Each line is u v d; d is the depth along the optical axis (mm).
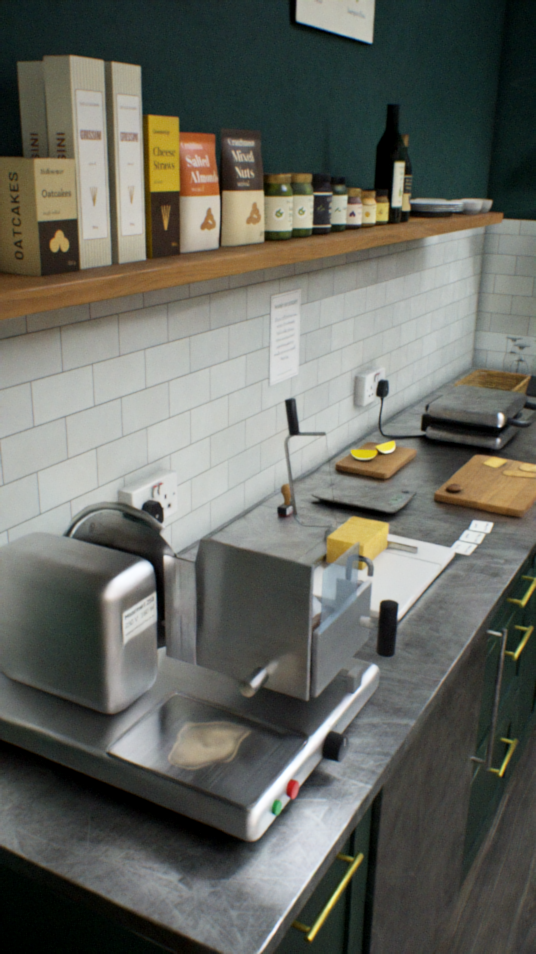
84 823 1121
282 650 1201
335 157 2225
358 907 1357
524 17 3191
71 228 1161
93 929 1038
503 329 3536
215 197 1465
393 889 1480
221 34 1703
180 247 1428
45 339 1414
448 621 1630
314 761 1187
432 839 1676
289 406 1858
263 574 1179
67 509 1538
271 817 1090
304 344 2238
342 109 2211
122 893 1016
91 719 1225
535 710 2675
